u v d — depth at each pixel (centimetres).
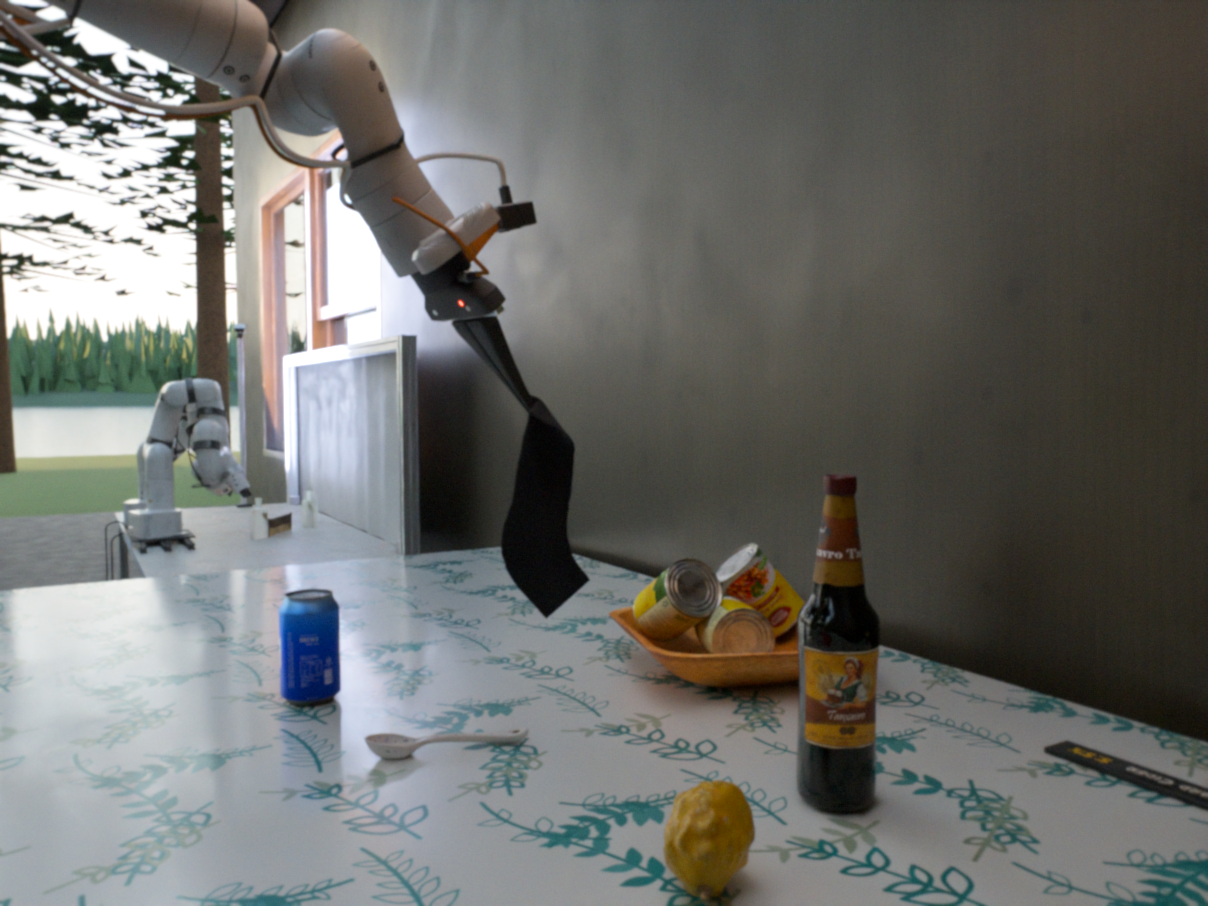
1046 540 112.3
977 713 100.0
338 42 75.1
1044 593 112.7
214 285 1460.4
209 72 71.7
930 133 124.8
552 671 116.0
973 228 119.6
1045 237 111.1
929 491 126.9
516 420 235.1
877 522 134.9
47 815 75.5
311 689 102.0
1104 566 106.2
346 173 78.6
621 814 75.9
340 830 73.1
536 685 110.3
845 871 66.6
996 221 116.7
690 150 170.1
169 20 67.4
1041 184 111.3
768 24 151.2
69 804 77.6
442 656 122.8
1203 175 95.8
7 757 87.8
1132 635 103.6
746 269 157.9
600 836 72.1
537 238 222.3
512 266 234.3
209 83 1447.0
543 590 95.6
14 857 68.5
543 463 94.6
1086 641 108.3
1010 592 116.7
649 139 181.1
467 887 64.5
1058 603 111.2
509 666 118.2
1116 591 105.1
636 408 188.1
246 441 538.7
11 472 1602.7
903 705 102.8
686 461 174.2
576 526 210.6
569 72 206.8
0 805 77.3
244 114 515.8
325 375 353.3
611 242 194.1
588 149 200.9
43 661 120.2
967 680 111.8
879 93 132.0
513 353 235.3
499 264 240.7
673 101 174.1
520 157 228.6
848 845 70.5
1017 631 116.0
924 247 126.3
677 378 175.8
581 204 204.2
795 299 148.0
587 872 66.5
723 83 161.4
